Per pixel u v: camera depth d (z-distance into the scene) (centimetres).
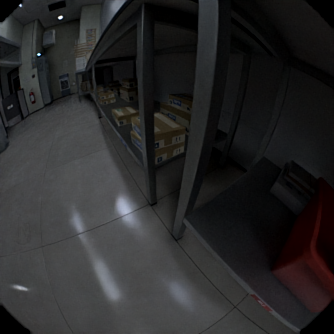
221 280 33.4
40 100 268.4
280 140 51.9
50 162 82.1
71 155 89.3
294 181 32.6
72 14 160.4
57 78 336.7
